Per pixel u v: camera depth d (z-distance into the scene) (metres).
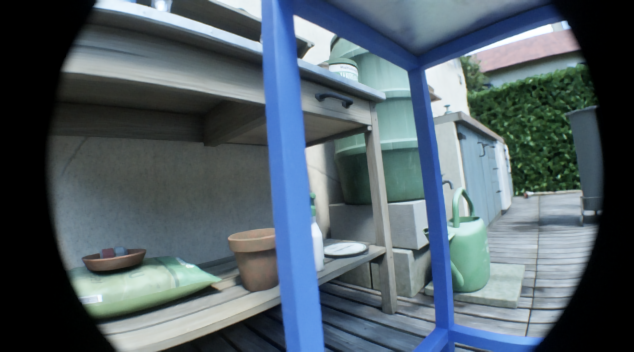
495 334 0.469
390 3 0.400
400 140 1.082
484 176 1.918
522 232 1.706
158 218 0.824
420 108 0.587
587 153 1.480
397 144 1.078
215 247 0.957
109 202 0.721
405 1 0.396
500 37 0.459
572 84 3.385
